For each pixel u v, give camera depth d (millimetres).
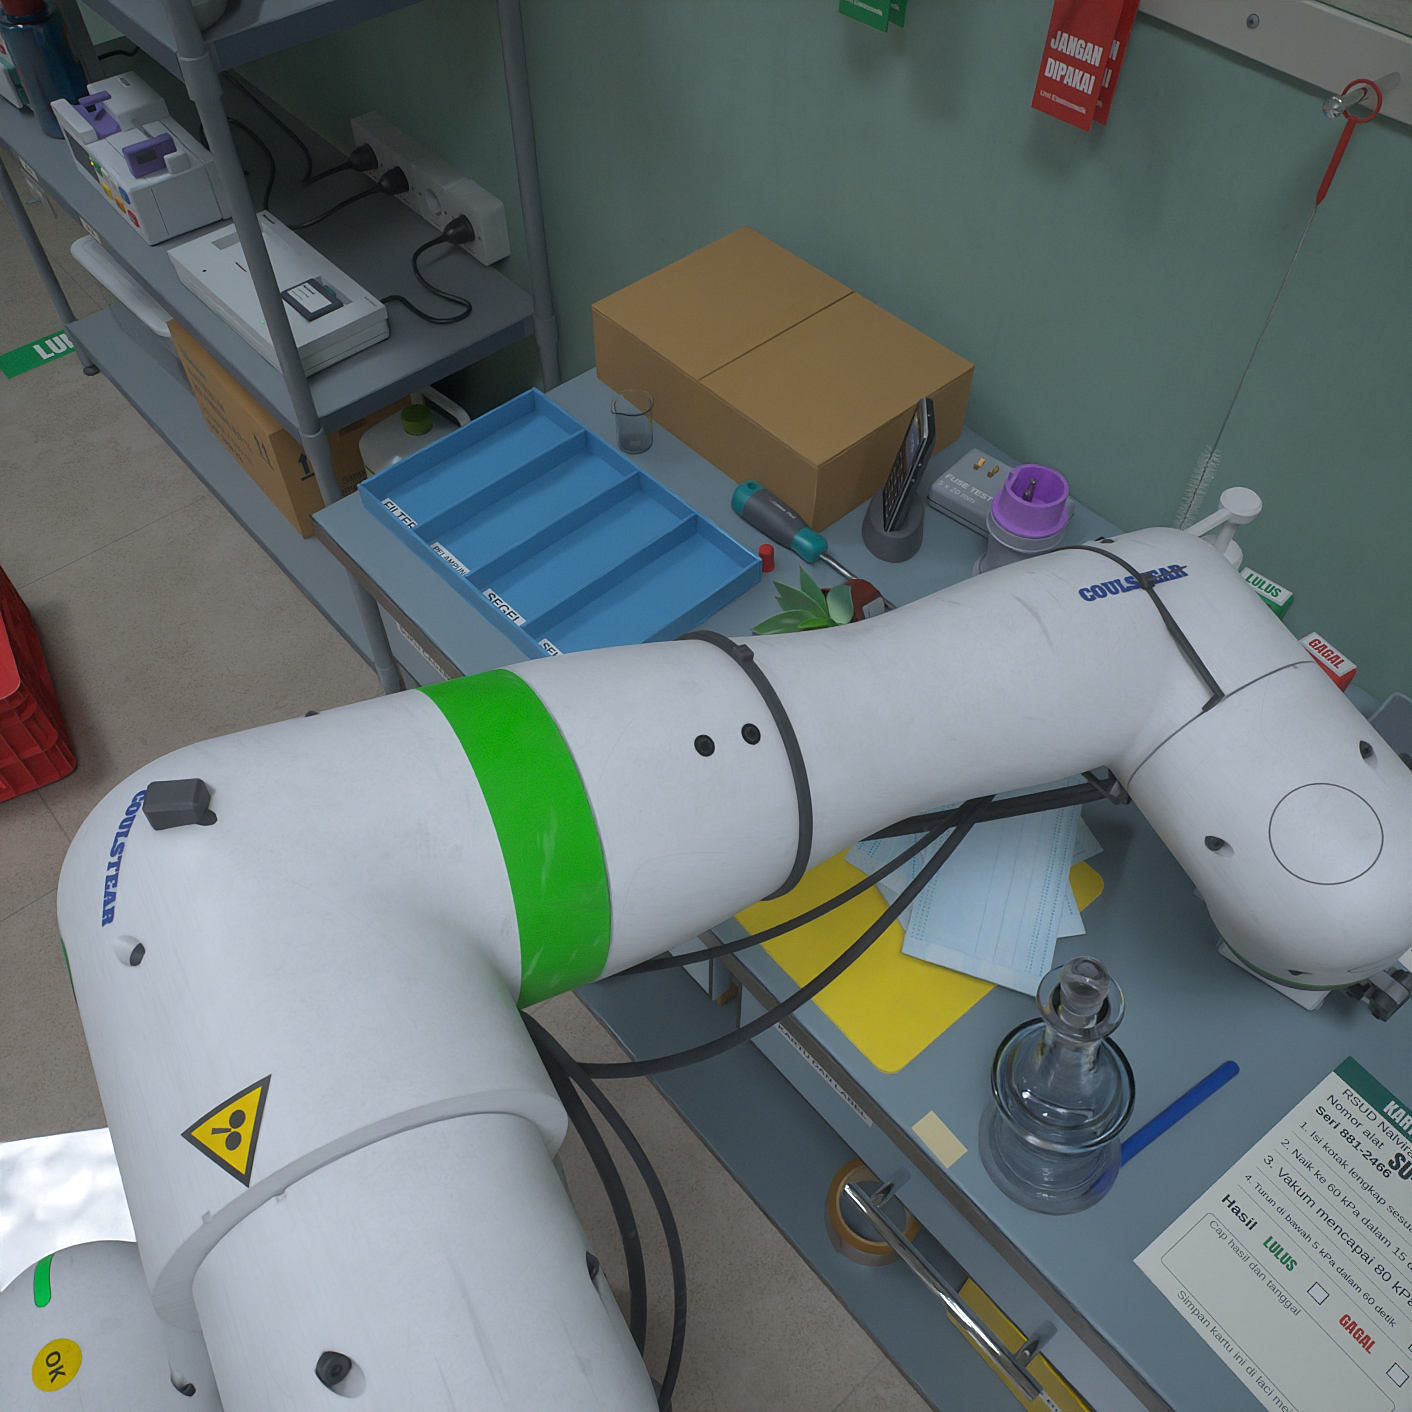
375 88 1804
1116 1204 765
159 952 361
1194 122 881
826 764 477
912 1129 792
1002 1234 755
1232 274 921
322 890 372
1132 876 904
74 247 2269
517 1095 360
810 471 1056
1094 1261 745
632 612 1052
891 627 531
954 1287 1303
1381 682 1009
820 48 1113
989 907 842
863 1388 1414
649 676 460
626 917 436
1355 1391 702
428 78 1672
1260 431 973
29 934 1757
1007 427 1183
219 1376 326
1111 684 545
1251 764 540
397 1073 338
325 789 396
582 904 423
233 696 2015
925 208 1117
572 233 1599
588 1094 432
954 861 854
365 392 1586
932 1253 1323
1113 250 989
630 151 1411
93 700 2009
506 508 1128
